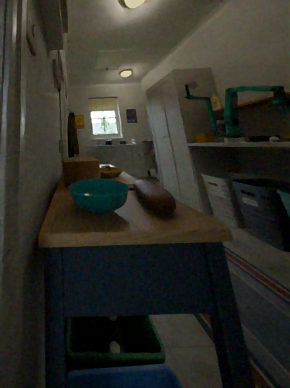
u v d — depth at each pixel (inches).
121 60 124.17
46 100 22.23
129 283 9.67
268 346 25.33
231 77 75.61
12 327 6.54
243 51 69.86
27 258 10.46
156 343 19.17
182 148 82.20
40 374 12.11
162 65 130.66
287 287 35.08
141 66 136.50
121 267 9.86
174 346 25.98
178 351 25.35
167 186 97.30
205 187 72.88
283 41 56.74
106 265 9.91
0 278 6.25
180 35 98.28
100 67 133.94
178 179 86.64
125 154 157.17
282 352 24.56
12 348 6.41
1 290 6.20
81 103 170.14
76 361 17.53
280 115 58.60
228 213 66.74
